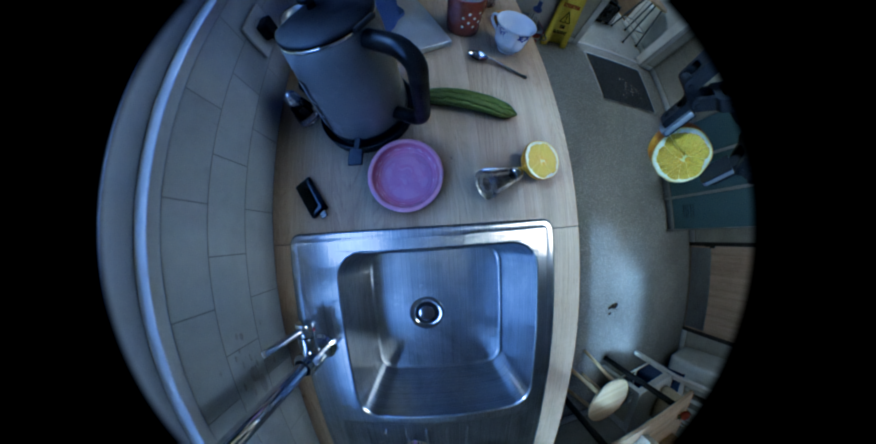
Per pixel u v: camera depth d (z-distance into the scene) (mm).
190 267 169
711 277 960
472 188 354
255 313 275
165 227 138
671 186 1157
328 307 343
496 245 464
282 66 336
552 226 350
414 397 391
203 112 178
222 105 209
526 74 364
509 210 352
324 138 359
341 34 143
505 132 358
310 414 334
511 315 447
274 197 355
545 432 328
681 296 1218
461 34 361
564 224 350
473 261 517
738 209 560
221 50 176
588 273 1242
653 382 796
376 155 326
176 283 145
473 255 518
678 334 1198
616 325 1220
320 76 182
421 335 509
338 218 352
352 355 352
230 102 223
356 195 354
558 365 337
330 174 356
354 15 140
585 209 1261
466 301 513
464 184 354
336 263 347
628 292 1231
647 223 1254
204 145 190
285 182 356
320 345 309
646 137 1288
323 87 200
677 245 1242
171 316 130
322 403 332
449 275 516
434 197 324
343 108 241
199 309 172
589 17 996
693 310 1112
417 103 234
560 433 1039
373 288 514
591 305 1231
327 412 332
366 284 480
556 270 347
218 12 140
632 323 1218
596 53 1327
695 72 62
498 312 511
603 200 1264
